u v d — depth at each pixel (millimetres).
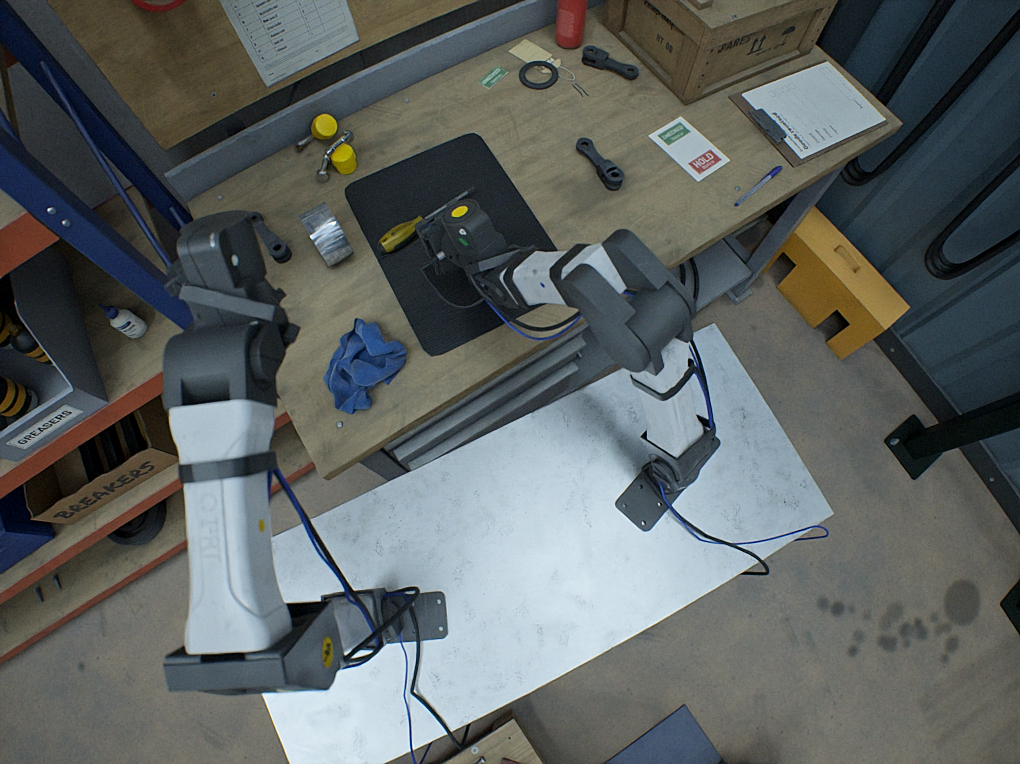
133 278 687
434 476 858
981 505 1709
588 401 895
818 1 1012
